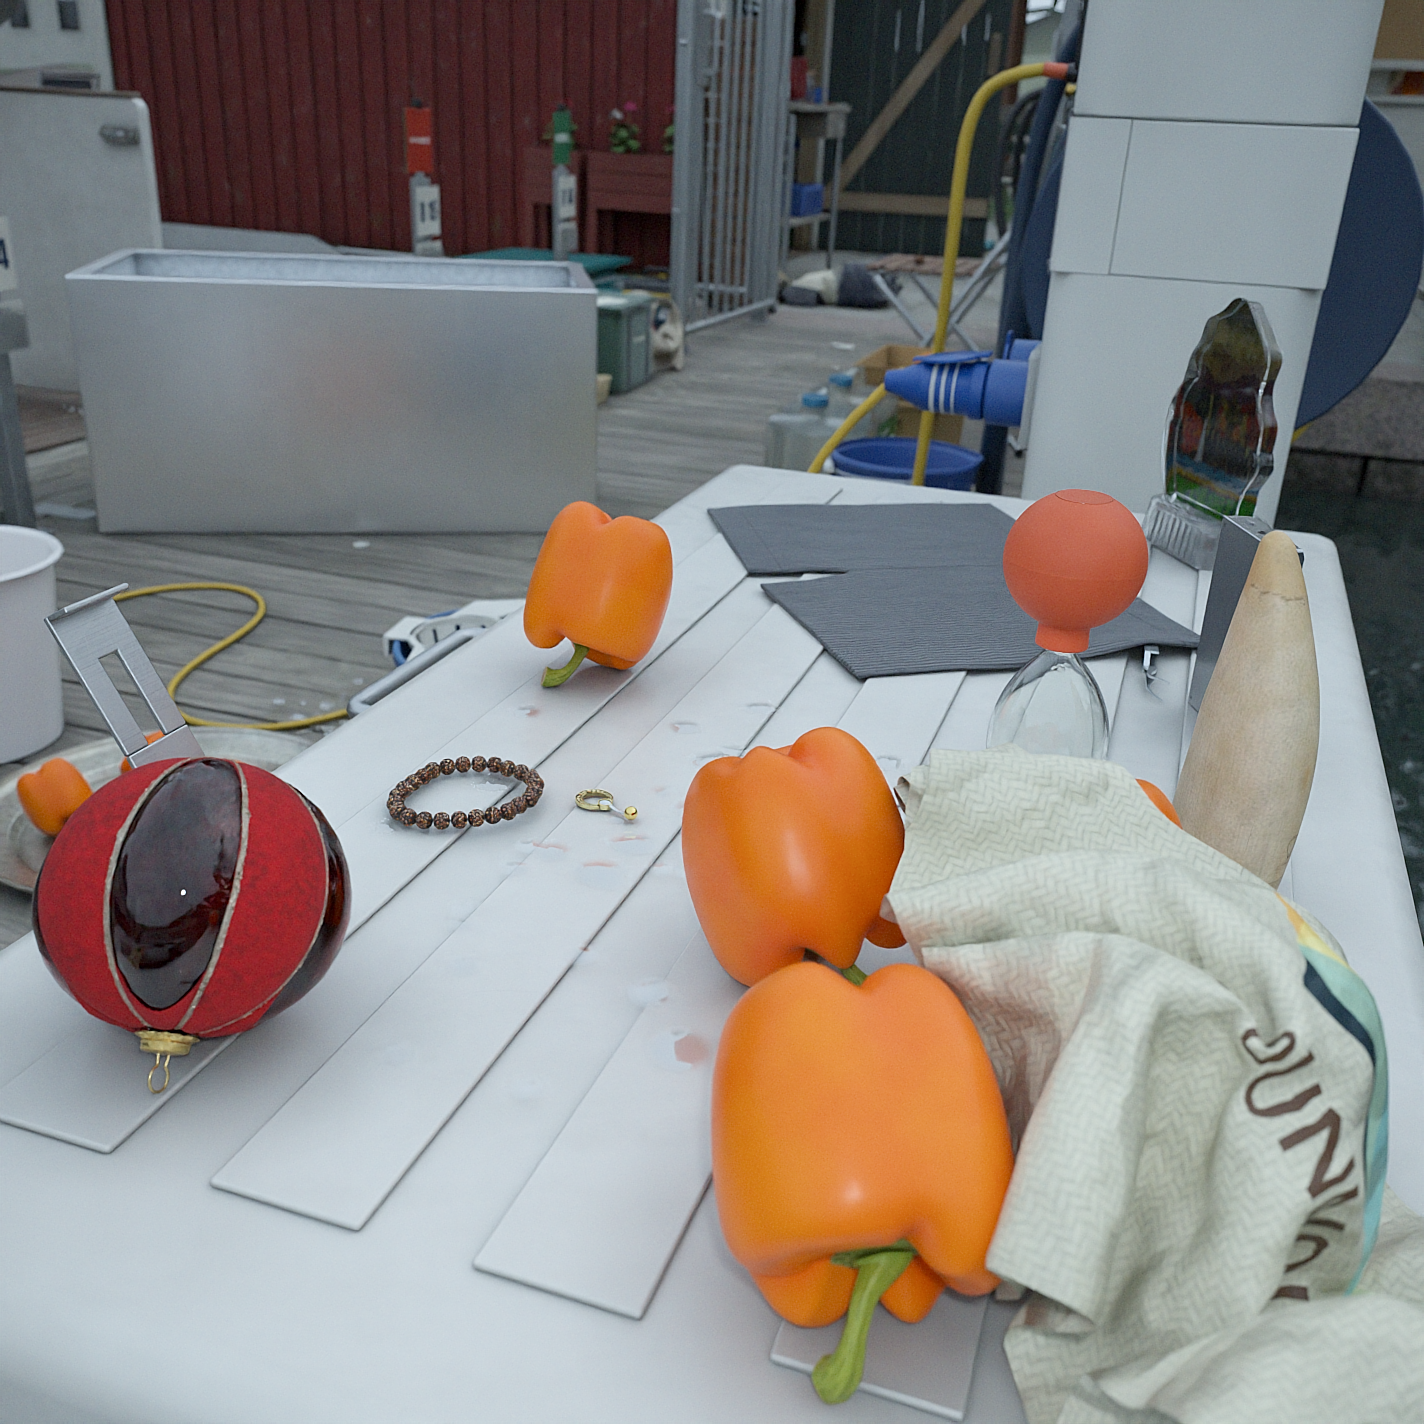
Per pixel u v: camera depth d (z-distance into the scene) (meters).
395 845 0.592
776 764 0.474
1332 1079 0.329
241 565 2.706
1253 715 0.538
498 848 0.599
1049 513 0.582
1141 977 0.338
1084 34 1.149
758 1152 0.339
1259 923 0.353
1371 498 5.459
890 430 3.214
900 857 0.485
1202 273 1.163
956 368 1.322
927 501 1.152
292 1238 0.393
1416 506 5.370
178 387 2.758
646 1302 0.374
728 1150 0.348
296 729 2.032
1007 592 0.931
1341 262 1.650
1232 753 0.547
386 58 7.431
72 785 1.682
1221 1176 0.327
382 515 2.918
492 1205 0.407
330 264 3.151
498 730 0.703
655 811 0.630
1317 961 0.357
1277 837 0.550
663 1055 0.469
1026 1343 0.357
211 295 2.700
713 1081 0.367
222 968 0.422
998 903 0.380
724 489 1.172
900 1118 0.336
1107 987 0.341
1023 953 0.369
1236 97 1.110
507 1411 0.344
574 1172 0.417
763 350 5.337
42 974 0.502
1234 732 0.546
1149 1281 0.338
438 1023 0.480
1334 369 1.693
